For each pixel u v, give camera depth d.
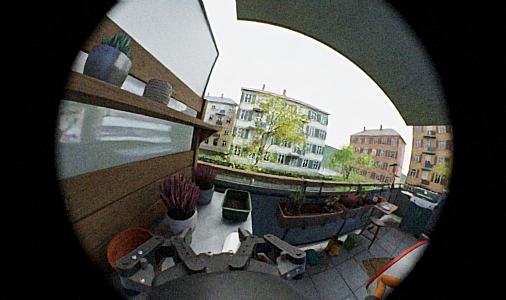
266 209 0.779
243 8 0.502
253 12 0.550
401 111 0.829
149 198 0.245
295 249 0.059
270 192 0.766
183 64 0.343
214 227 0.367
